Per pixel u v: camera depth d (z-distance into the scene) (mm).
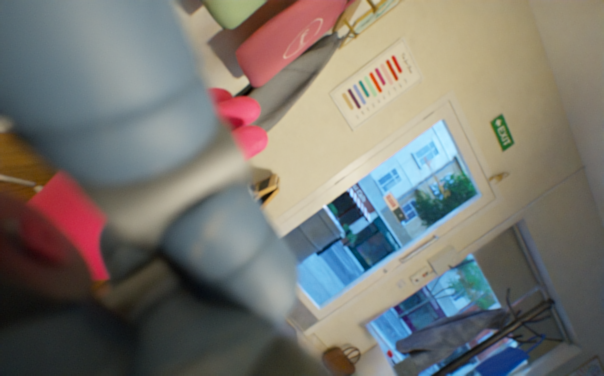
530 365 2690
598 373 2651
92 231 145
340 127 1641
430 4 1512
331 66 1536
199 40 407
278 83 808
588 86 1593
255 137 152
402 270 1999
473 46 1609
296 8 393
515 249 2242
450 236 1970
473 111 1725
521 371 2696
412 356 1519
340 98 1581
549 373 2570
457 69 1635
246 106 162
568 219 2074
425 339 1522
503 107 1744
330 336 2091
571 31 1491
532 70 1699
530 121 1797
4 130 298
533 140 1841
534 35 1638
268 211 1734
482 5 1550
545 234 2086
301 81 840
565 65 1629
